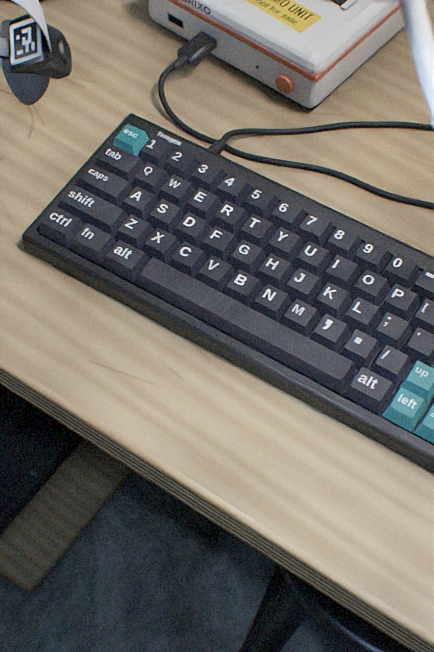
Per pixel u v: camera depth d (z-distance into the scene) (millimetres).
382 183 671
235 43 701
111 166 641
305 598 816
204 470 553
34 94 483
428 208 659
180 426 568
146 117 702
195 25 716
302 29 678
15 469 1329
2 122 697
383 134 696
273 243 607
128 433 565
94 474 1347
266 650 960
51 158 679
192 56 702
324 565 524
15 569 1273
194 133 688
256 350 584
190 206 624
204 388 582
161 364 591
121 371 588
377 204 661
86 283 621
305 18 684
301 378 571
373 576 521
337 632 801
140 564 1295
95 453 1364
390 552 529
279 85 694
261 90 718
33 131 693
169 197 630
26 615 1256
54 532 1301
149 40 745
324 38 674
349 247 604
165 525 1325
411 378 560
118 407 574
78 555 1300
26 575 1269
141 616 1258
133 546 1308
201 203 623
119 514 1332
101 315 609
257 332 577
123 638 1242
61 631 1246
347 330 581
